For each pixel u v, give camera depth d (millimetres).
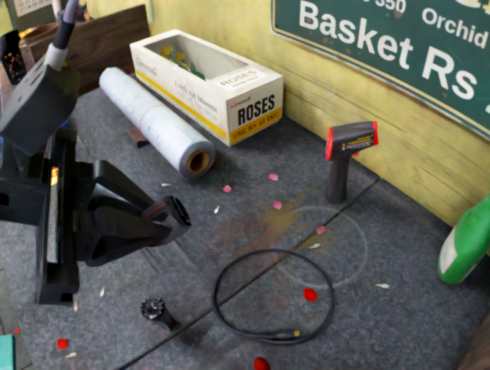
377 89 506
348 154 459
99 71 979
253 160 619
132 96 661
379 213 520
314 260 462
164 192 564
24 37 1017
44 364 339
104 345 369
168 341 379
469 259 366
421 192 525
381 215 517
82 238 208
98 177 239
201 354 367
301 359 360
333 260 461
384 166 572
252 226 510
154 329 390
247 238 494
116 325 391
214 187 571
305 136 669
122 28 946
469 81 357
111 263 461
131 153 643
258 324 396
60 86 148
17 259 457
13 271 440
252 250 478
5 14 2238
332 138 451
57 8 1604
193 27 858
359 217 516
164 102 779
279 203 539
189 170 555
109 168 252
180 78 664
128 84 700
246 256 471
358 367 347
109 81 734
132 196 263
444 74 384
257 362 356
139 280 442
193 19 838
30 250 471
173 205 274
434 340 359
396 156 538
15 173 174
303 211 528
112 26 919
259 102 628
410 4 370
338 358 358
